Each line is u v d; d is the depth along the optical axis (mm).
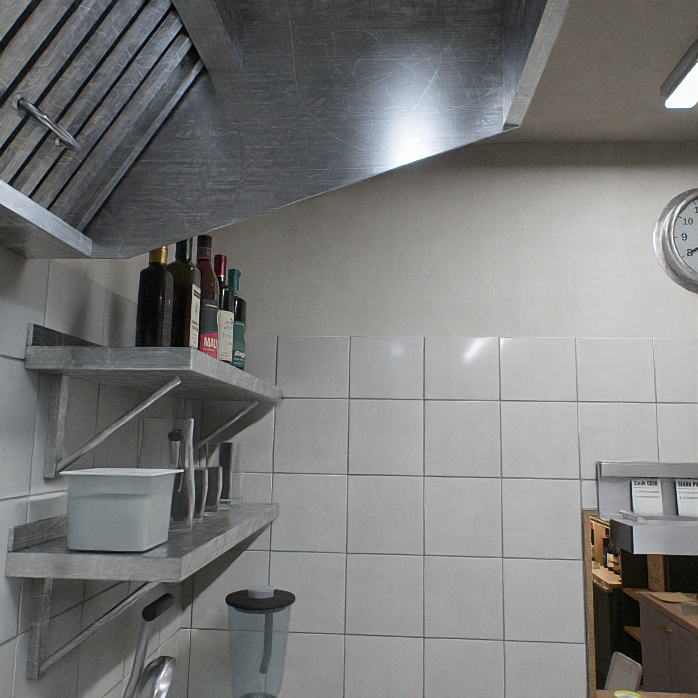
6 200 735
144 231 943
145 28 814
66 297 1067
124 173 950
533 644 1598
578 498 1641
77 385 1107
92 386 1162
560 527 1634
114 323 1251
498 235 1759
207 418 1735
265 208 936
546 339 1705
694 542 1422
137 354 936
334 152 941
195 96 969
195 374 987
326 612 1642
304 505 1684
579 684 1578
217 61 952
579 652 1588
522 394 1688
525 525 1640
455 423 1689
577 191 1762
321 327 1754
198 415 1738
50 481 1022
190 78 957
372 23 967
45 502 1007
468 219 1771
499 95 937
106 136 879
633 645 4273
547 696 1578
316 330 1754
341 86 956
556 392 1683
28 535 946
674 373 1670
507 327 1720
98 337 1184
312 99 956
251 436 1720
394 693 1603
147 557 893
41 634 965
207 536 1078
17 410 930
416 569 1642
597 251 1734
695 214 1696
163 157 958
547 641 1597
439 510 1660
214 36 893
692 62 1351
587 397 1676
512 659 1596
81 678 1129
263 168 945
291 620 1644
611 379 1679
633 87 1503
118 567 894
